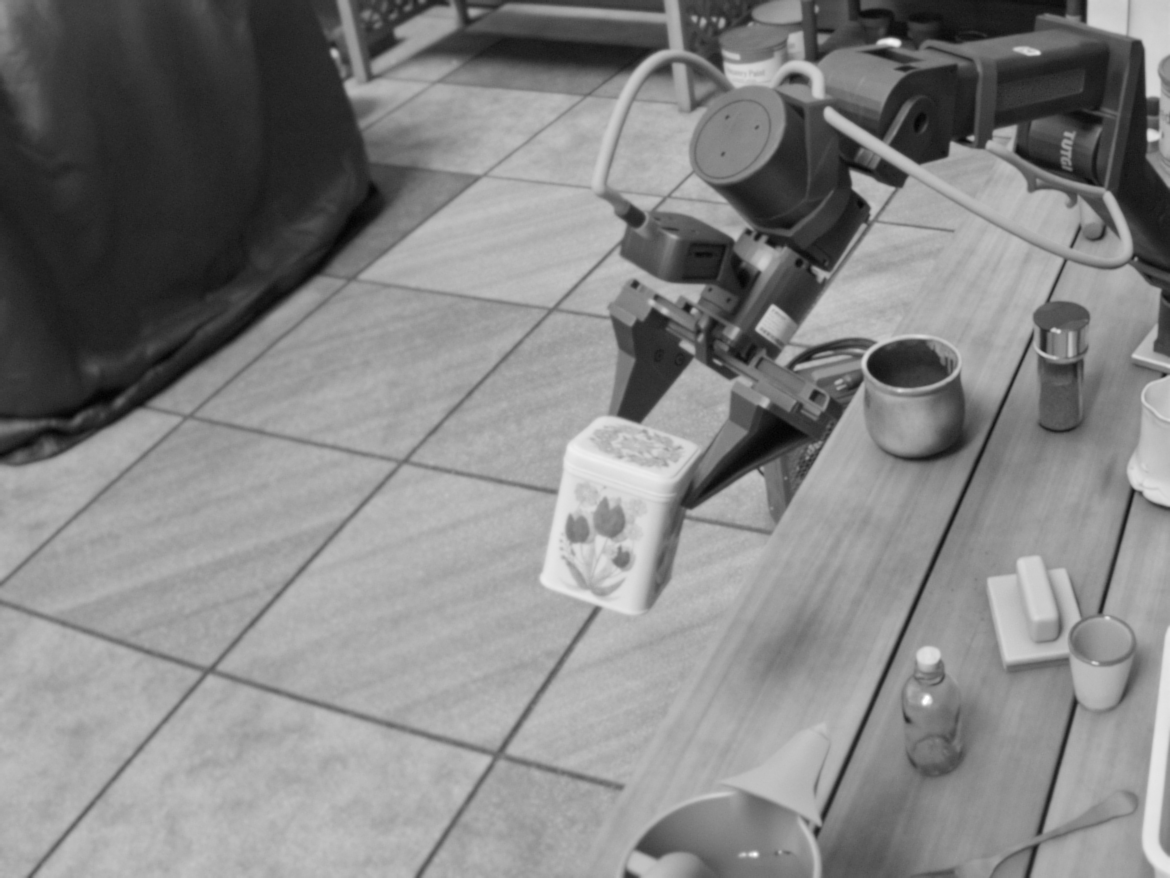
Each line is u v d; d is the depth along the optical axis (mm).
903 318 1340
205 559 2243
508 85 4165
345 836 1778
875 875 795
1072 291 1396
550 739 1963
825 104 694
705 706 903
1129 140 964
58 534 2273
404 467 2502
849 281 3159
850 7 4294
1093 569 1038
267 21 3031
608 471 678
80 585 2157
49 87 2333
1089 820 833
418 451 2547
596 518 685
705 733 882
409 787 1863
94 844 1707
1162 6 3424
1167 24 3449
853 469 1132
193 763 1856
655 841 663
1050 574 1011
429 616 2167
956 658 953
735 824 691
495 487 2465
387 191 3510
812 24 3934
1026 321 1343
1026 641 951
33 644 2024
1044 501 1106
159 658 2031
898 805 841
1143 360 1275
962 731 895
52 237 2480
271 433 2575
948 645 963
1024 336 1319
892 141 739
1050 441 1176
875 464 1139
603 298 3061
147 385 2626
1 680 1947
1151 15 3445
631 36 4507
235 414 2620
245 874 1702
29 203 2421
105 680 1976
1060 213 1545
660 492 682
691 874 588
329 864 1734
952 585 1017
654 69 658
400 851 1766
